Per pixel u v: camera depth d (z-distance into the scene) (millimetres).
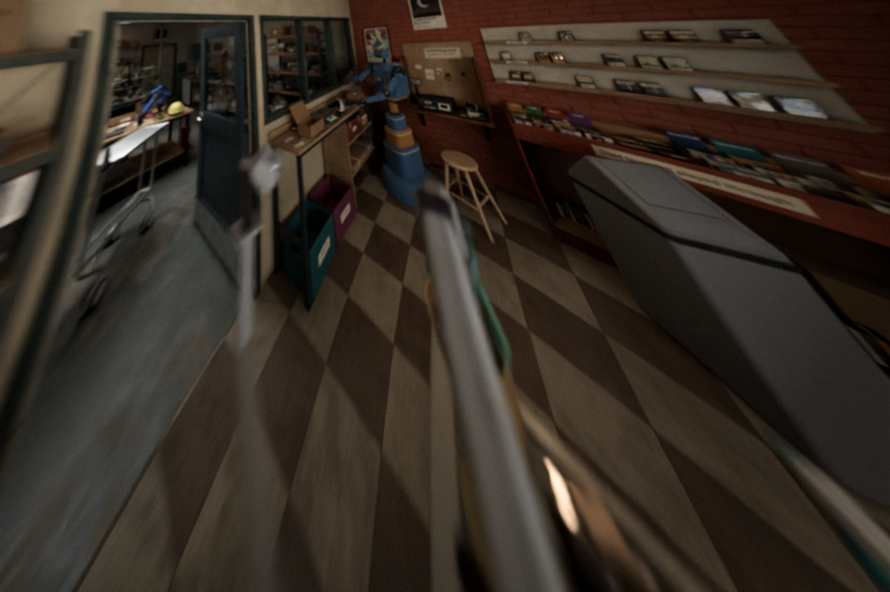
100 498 1295
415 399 1333
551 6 2365
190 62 7810
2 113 1023
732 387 1519
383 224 2098
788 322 1433
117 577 1174
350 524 1146
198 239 2170
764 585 1185
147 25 7026
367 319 1552
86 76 1190
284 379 1400
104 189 2834
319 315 1581
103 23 1271
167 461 1305
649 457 1315
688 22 2001
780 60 1865
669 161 1766
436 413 650
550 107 2331
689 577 579
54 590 1200
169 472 1284
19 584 1233
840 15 1822
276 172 515
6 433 1028
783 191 1627
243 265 502
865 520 468
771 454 1403
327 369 1409
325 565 1108
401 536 1131
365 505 1166
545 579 262
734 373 1491
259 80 2030
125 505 1264
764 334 1430
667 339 1639
